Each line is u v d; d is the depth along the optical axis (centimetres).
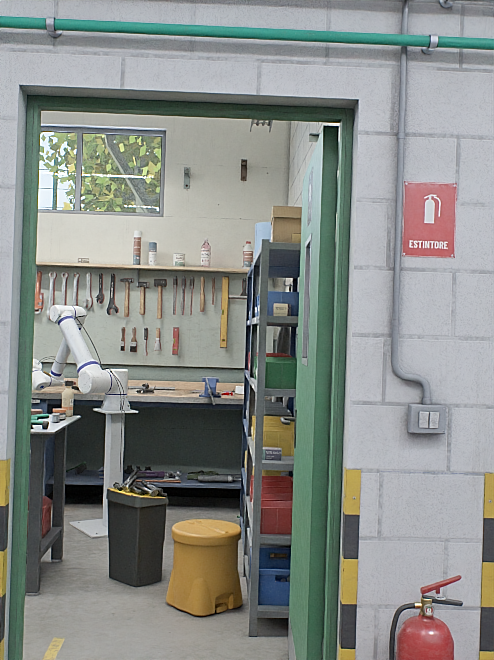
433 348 241.8
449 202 242.0
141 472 653.5
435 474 241.7
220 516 617.4
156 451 686.9
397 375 239.4
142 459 686.5
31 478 421.5
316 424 262.6
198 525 419.2
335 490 250.6
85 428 684.9
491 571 241.8
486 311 242.5
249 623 374.8
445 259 242.1
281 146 692.0
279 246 376.4
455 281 242.2
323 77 241.1
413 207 241.6
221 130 690.2
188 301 684.9
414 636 225.5
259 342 375.6
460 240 242.3
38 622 384.2
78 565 478.3
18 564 247.0
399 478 241.3
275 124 691.9
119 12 239.0
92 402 620.3
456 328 242.1
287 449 398.8
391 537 241.1
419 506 241.4
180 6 239.6
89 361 557.7
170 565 484.4
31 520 421.4
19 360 247.3
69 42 238.4
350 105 248.4
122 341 678.0
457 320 242.1
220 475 655.4
